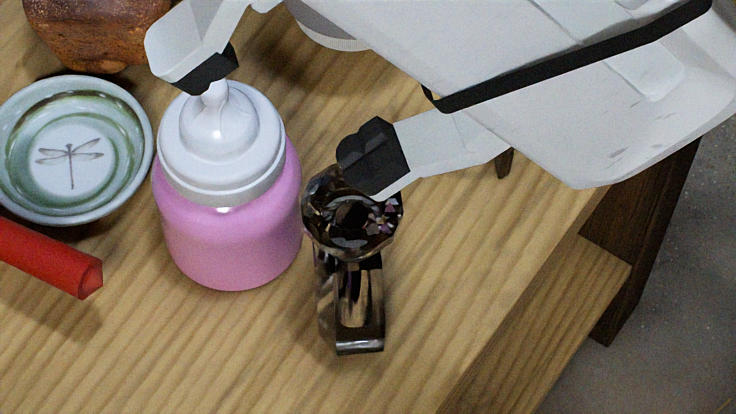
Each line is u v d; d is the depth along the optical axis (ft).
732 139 6.055
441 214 2.913
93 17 2.796
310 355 2.779
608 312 5.413
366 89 3.037
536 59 1.420
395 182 1.568
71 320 2.802
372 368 2.769
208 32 1.312
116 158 2.923
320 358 2.776
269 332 2.798
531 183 2.947
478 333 2.803
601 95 1.494
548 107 1.485
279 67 3.058
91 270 2.629
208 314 2.812
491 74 1.419
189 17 1.347
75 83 2.952
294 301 2.827
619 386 5.574
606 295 5.014
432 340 2.796
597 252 5.085
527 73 1.406
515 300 2.839
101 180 2.903
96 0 2.786
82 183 2.900
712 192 5.945
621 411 5.530
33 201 2.873
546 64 1.397
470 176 2.952
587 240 5.105
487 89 1.422
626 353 5.633
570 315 4.980
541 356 4.913
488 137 1.541
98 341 2.784
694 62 1.484
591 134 1.542
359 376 2.762
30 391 2.738
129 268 2.852
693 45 1.424
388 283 2.846
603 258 5.075
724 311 5.716
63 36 2.865
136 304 2.819
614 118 1.531
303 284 2.843
